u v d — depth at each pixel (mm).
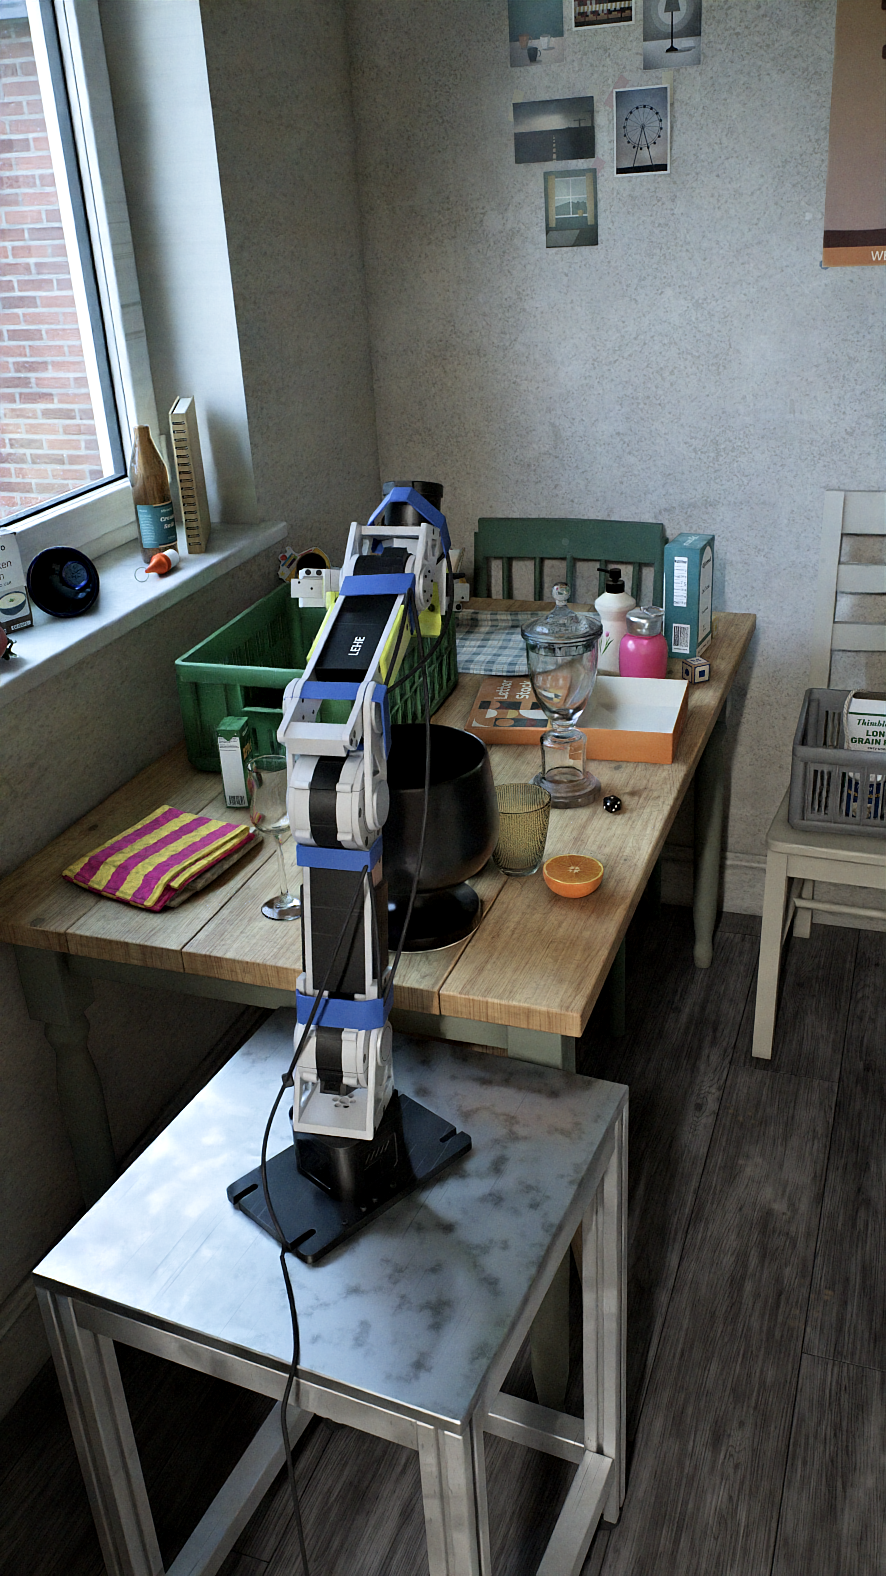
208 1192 1257
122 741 1959
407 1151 1279
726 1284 1967
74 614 1856
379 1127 1215
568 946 1465
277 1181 1251
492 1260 1161
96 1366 1221
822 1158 2199
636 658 2103
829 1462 1695
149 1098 2136
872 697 2352
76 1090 1744
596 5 2265
